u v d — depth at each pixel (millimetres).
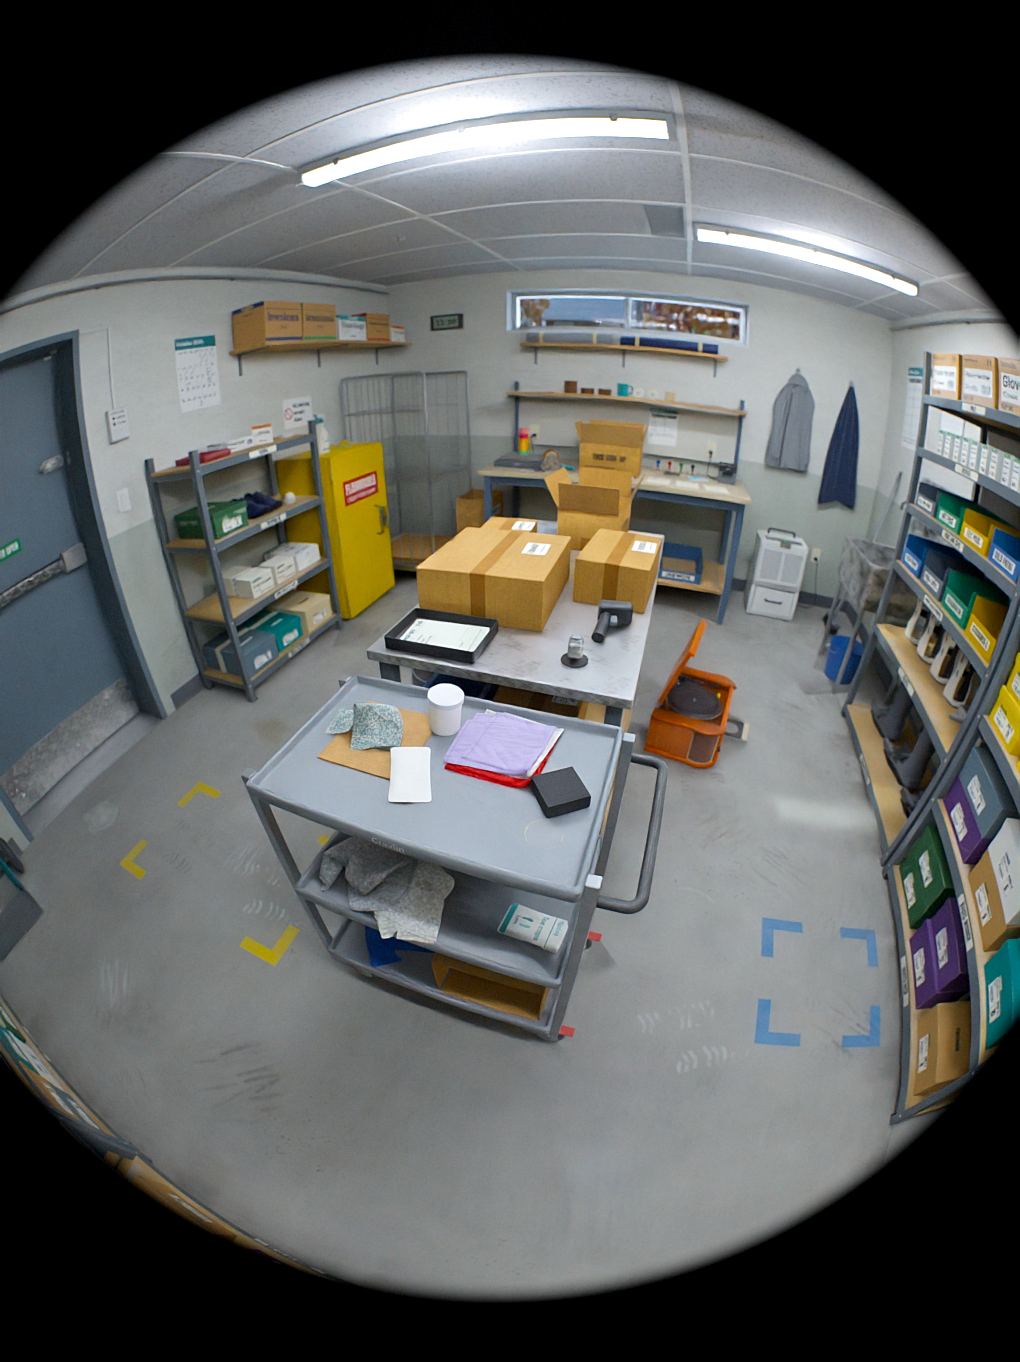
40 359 1321
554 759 990
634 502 3767
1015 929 703
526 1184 841
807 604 3636
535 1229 713
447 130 831
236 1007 1240
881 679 2704
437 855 776
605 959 1431
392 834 834
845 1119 808
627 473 1983
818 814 1864
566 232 2012
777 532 3463
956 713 1464
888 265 1235
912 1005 1006
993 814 956
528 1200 797
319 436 2866
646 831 1869
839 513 3186
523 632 1364
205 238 1399
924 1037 860
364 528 3267
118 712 2351
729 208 1297
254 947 1433
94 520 1834
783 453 3092
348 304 3058
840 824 1803
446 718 1022
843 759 2134
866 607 2253
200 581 2569
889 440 2657
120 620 2141
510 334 3356
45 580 1775
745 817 1892
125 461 1892
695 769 2146
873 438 2783
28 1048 768
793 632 3230
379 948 1297
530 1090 1085
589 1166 876
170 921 1468
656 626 3282
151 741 2311
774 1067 1040
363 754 999
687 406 3008
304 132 720
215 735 2367
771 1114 911
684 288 2749
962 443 1265
